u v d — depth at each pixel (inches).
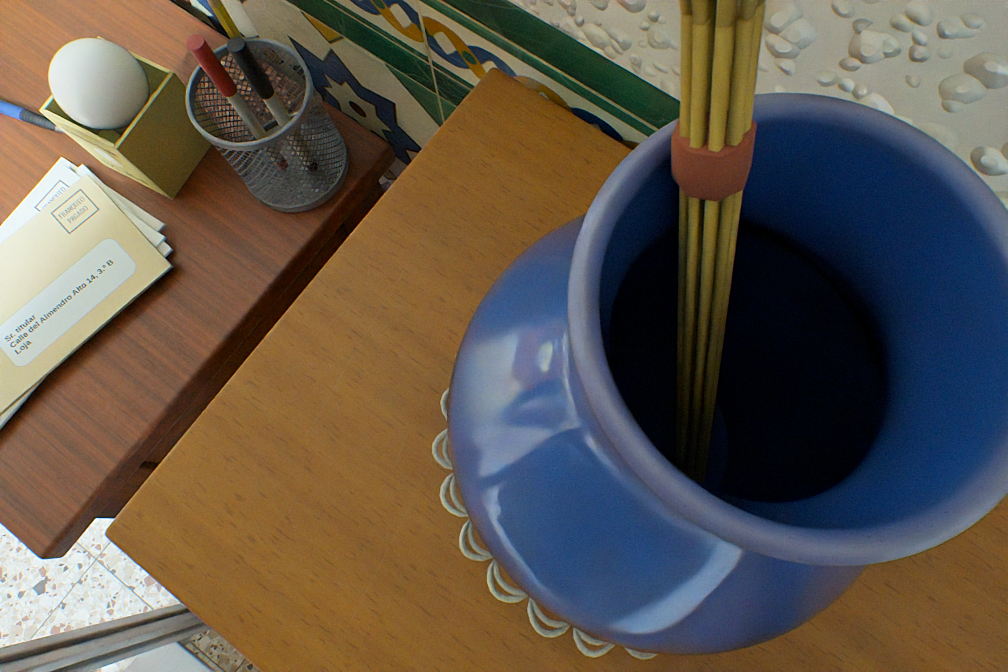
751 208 5.23
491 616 10.59
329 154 19.12
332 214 20.33
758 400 10.23
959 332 4.42
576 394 5.25
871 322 5.57
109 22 22.25
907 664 10.30
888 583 10.61
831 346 8.81
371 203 23.69
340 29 17.41
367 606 10.65
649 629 6.49
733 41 3.55
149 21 22.23
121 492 20.73
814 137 4.45
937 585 10.59
